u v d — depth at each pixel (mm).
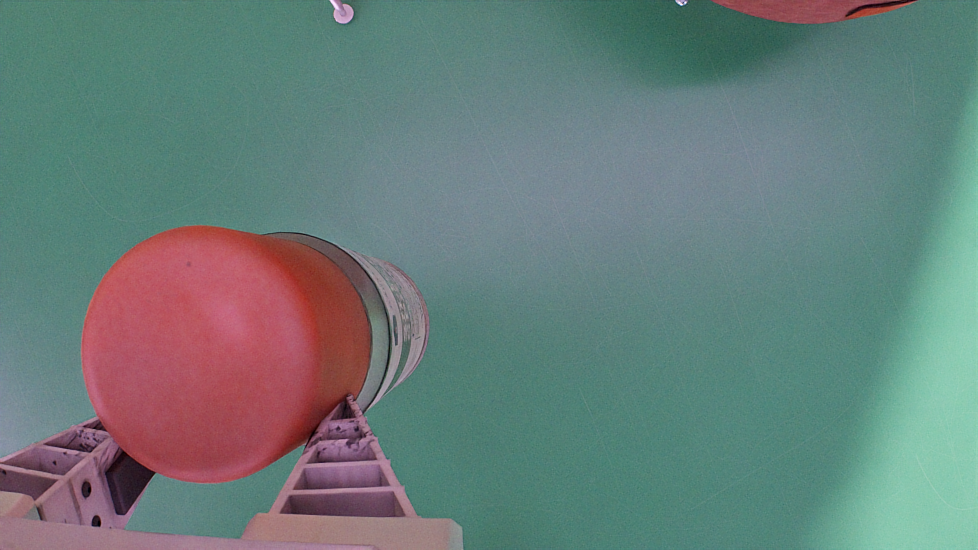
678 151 554
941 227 558
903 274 559
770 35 550
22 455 114
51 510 100
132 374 117
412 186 554
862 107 553
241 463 117
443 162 553
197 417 117
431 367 560
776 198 556
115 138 550
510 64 550
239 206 553
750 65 551
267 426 117
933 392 564
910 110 553
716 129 553
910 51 551
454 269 557
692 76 551
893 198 557
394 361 186
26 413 560
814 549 569
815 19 426
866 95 553
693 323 560
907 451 566
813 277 559
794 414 564
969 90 553
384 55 549
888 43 551
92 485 113
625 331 560
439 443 563
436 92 551
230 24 547
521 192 554
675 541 568
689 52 550
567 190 555
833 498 567
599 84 551
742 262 558
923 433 566
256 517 93
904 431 565
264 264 118
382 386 178
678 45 550
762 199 556
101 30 546
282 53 548
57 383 559
